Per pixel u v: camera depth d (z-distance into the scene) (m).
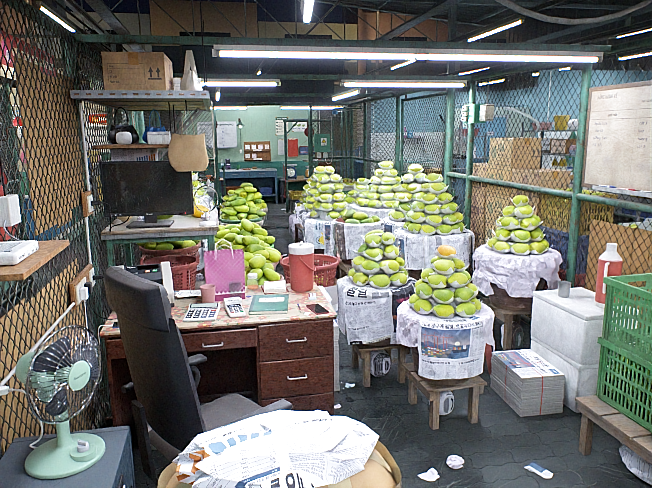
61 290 2.293
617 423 2.474
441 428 3.002
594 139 3.567
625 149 3.303
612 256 3.081
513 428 2.993
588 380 3.116
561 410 3.151
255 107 12.631
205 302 2.786
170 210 3.157
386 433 2.959
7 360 1.692
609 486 2.498
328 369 2.696
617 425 2.457
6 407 1.647
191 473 1.097
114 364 2.567
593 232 3.672
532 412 3.124
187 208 3.168
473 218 5.460
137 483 2.561
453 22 8.435
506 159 4.779
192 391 1.727
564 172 4.340
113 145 2.958
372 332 3.357
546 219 4.291
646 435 2.385
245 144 12.738
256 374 2.694
